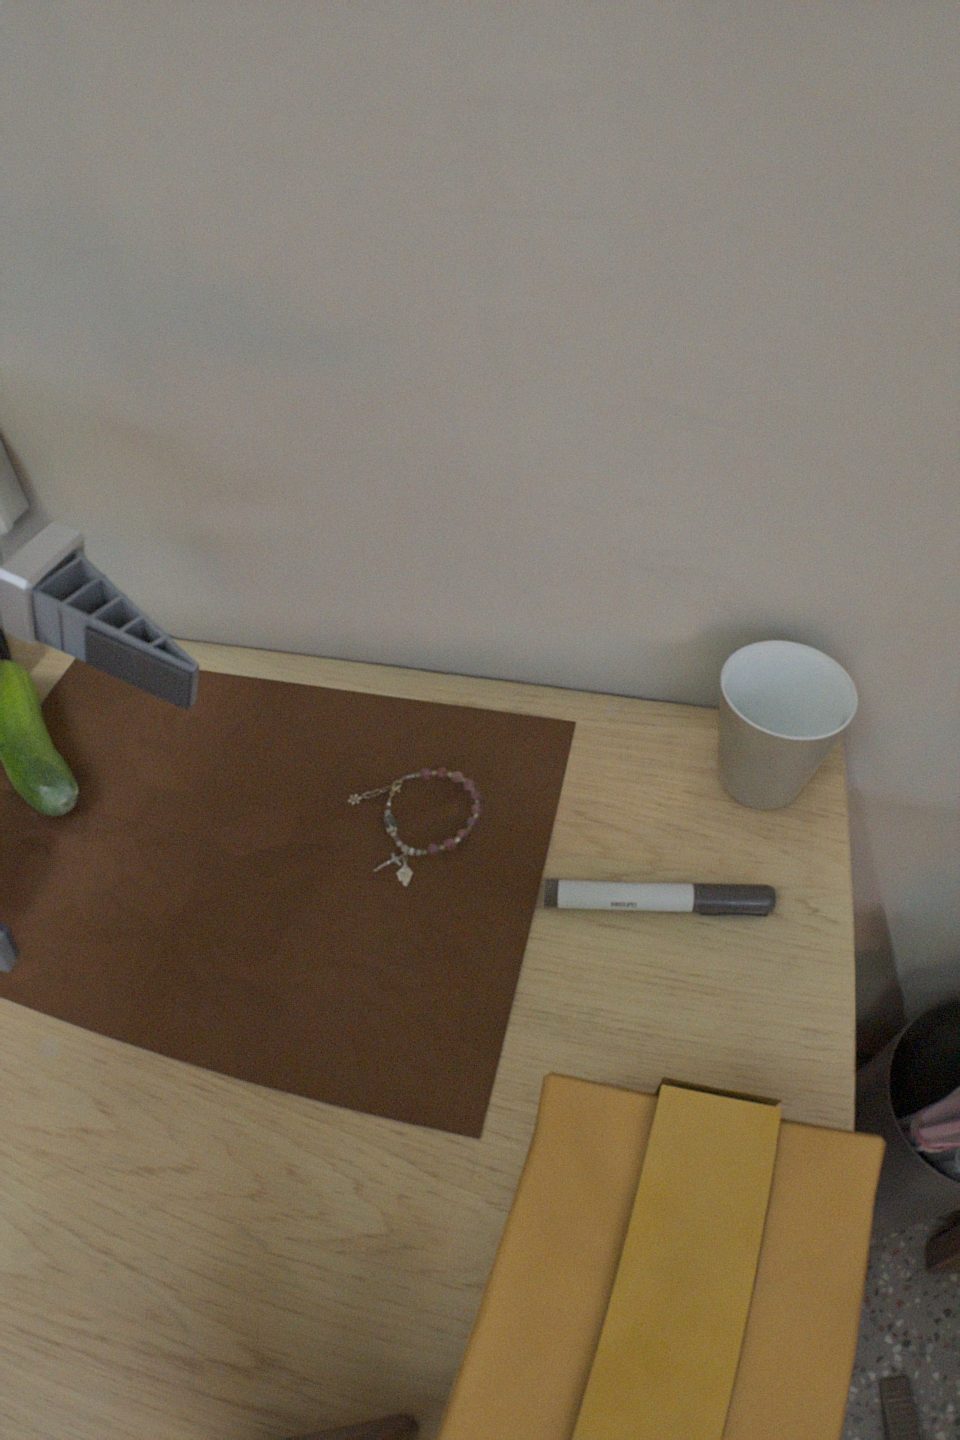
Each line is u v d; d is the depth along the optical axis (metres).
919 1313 0.852
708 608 0.523
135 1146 0.374
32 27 0.316
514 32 0.299
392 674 0.619
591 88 0.312
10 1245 0.330
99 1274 0.325
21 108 0.351
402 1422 0.261
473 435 0.467
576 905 0.465
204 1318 0.313
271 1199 0.357
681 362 0.405
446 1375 0.298
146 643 0.198
